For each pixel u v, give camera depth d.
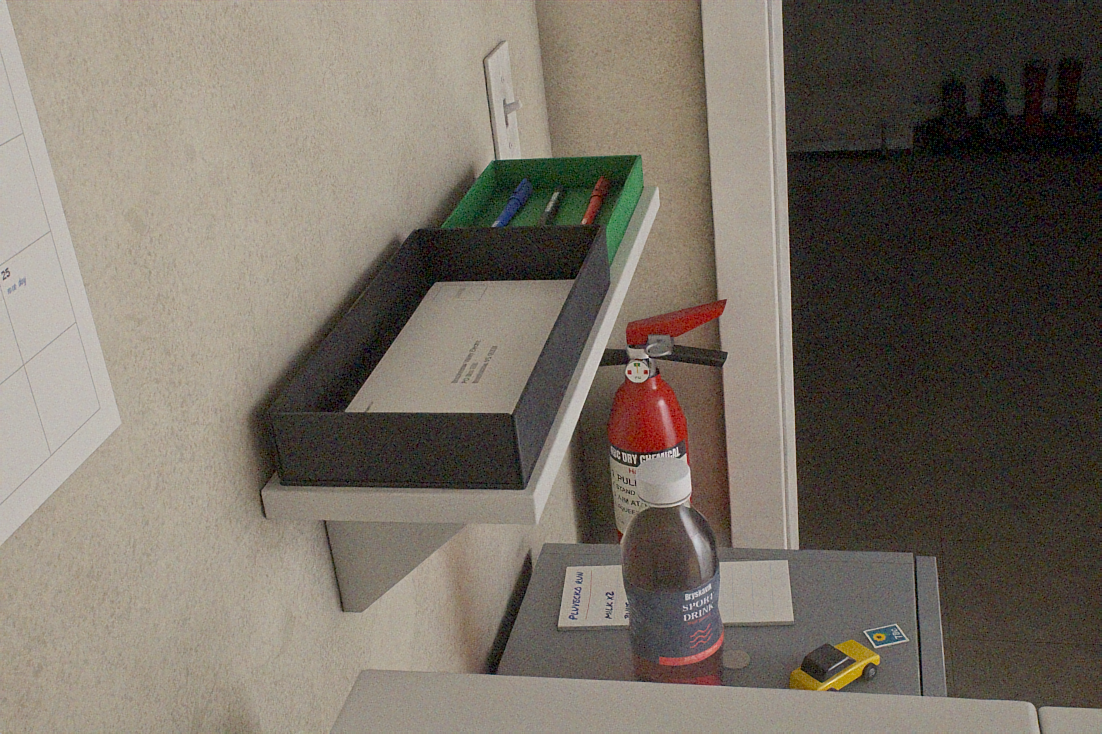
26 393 0.527
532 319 0.872
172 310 0.641
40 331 0.536
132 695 0.605
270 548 0.745
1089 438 2.906
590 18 1.344
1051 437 2.925
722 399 1.503
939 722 0.622
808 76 4.663
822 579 1.211
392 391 0.798
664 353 1.381
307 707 0.793
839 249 3.997
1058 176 4.365
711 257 1.431
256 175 0.730
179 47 0.648
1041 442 2.910
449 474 0.706
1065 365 3.212
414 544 0.811
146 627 0.617
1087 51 4.762
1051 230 3.965
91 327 0.571
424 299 0.920
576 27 1.350
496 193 1.127
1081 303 3.505
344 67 0.853
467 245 0.943
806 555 1.247
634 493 1.465
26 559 0.529
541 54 1.369
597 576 1.242
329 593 0.826
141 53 0.614
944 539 2.625
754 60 1.317
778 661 1.116
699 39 1.332
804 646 1.130
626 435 1.439
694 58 1.341
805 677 1.065
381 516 0.720
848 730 0.623
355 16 0.872
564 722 0.647
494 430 0.689
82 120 0.568
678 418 1.447
